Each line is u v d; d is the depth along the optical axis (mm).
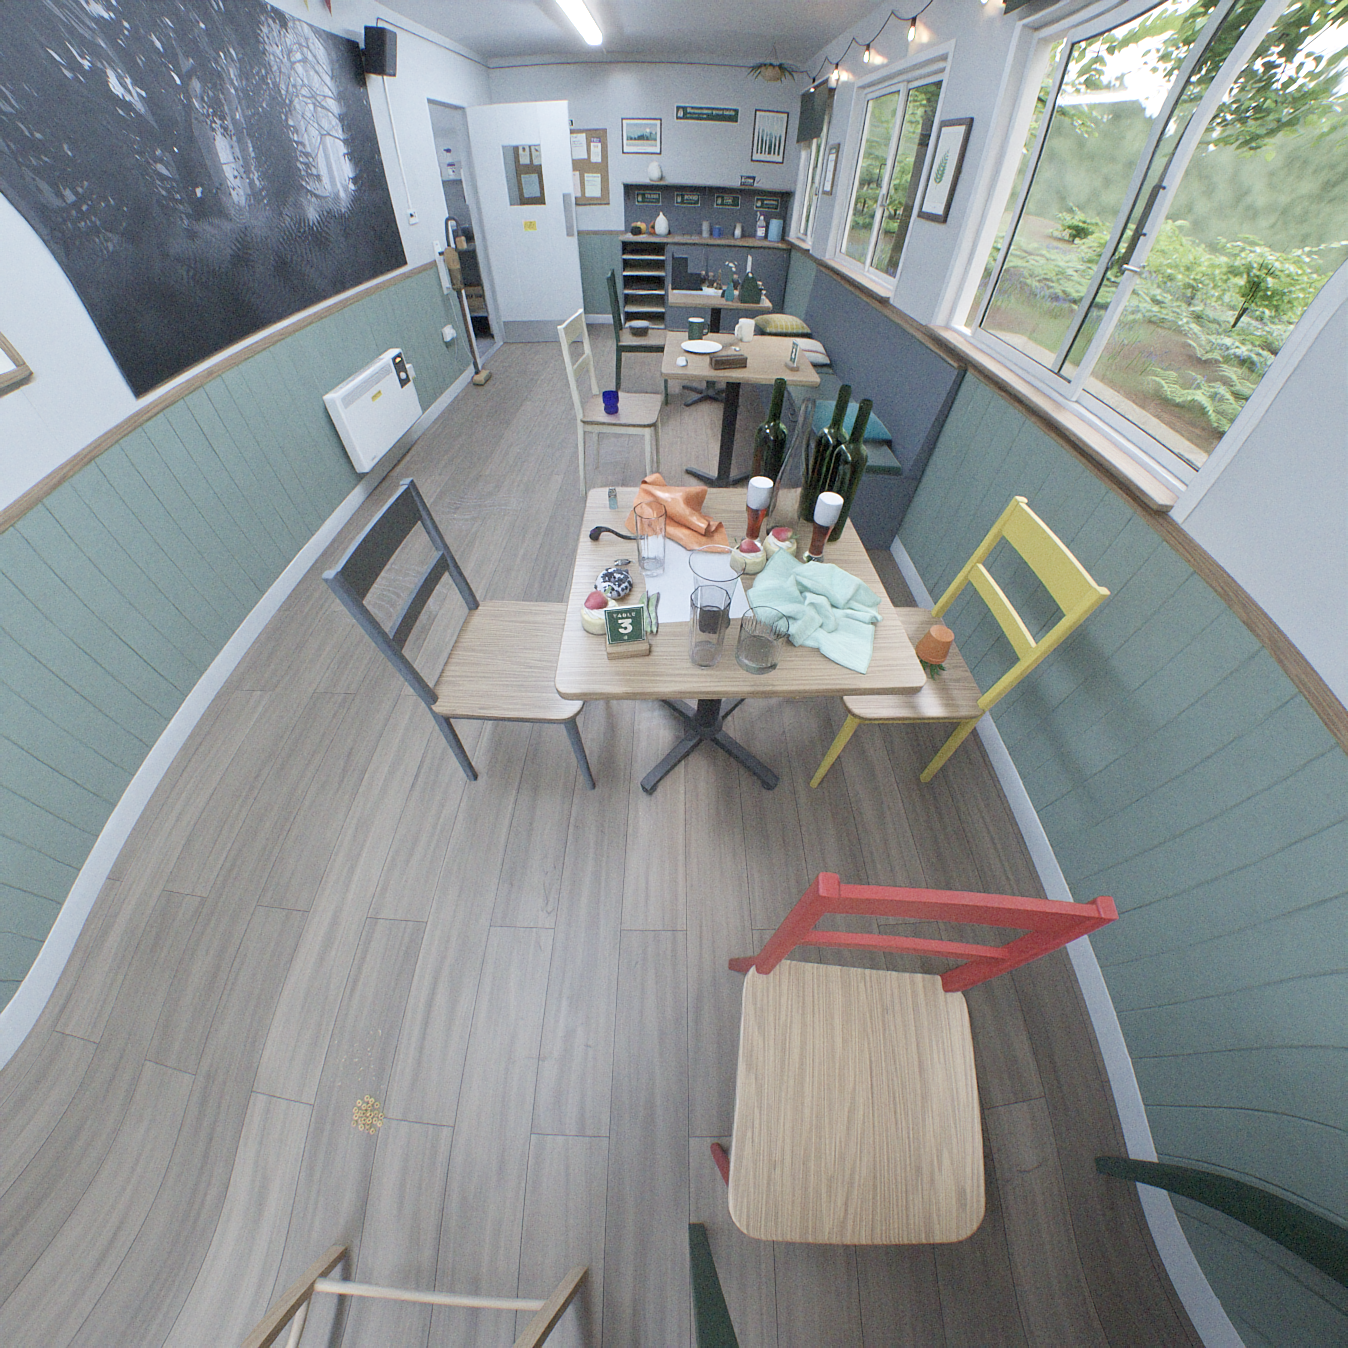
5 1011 819
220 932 1113
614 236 4549
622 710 1666
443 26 2352
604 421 2240
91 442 1100
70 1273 643
